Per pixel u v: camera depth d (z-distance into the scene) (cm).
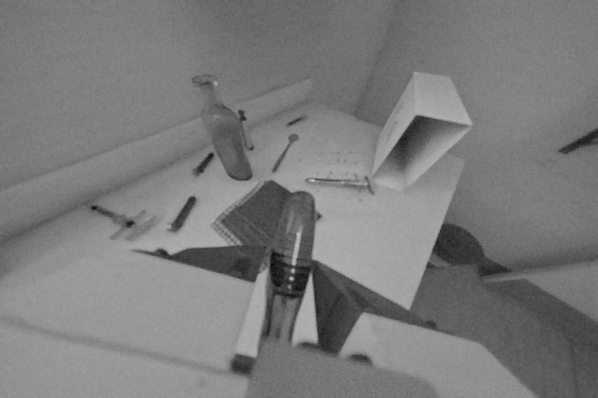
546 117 61.6
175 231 26.7
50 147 23.9
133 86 26.5
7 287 21.3
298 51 45.9
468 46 63.9
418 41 71.9
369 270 23.8
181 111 33.5
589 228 70.7
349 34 57.5
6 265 22.9
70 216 27.9
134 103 27.7
